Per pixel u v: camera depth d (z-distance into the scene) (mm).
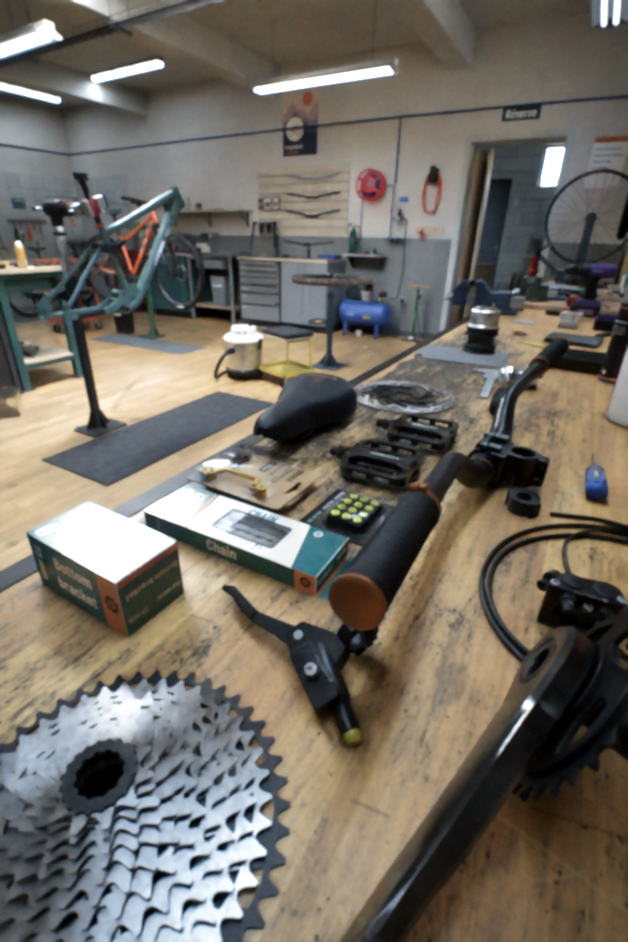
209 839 224
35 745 263
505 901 210
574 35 3992
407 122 4917
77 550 356
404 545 271
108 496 2159
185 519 458
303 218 5924
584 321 1840
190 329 6069
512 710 228
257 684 314
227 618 368
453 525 494
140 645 342
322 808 245
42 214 7362
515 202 7442
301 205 5856
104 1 3461
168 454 2574
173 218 2637
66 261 2467
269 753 270
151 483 2279
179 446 2674
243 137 5905
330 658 306
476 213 5297
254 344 3796
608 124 4115
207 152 6244
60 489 2209
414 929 201
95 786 244
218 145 6123
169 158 6582
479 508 527
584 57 4017
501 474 561
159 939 190
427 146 4912
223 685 311
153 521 471
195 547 452
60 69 5325
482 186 5211
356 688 312
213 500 492
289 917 204
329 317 4209
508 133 4505
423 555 446
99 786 246
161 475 2357
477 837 192
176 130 6349
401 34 4428
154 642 345
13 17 4135
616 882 216
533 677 242
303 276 4213
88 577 344
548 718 218
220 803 235
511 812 244
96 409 2855
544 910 207
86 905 191
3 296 3260
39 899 191
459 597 394
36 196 7214
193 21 4181
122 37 4582
